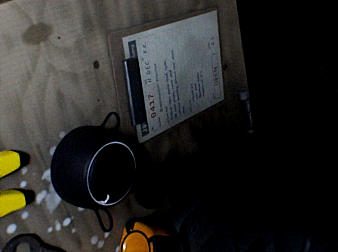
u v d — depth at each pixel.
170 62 0.675
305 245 2.291
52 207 0.556
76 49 0.552
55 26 0.526
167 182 0.692
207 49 0.737
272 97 2.669
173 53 0.677
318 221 2.358
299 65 2.501
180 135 0.722
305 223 2.366
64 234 0.576
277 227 2.413
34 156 0.528
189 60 0.707
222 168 0.787
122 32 0.598
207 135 0.775
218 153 0.807
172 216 0.704
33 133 0.523
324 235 2.273
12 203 0.486
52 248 0.554
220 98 0.782
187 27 0.693
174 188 0.728
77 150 0.513
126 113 0.622
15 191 0.495
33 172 0.530
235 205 0.866
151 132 0.664
